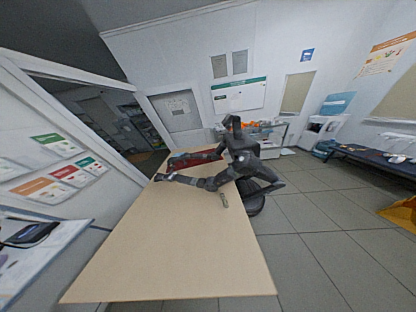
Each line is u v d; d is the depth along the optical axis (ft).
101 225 2.312
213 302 1.956
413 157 3.271
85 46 3.869
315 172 4.590
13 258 1.316
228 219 1.569
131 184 3.283
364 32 3.553
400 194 3.212
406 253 2.142
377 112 3.934
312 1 3.099
